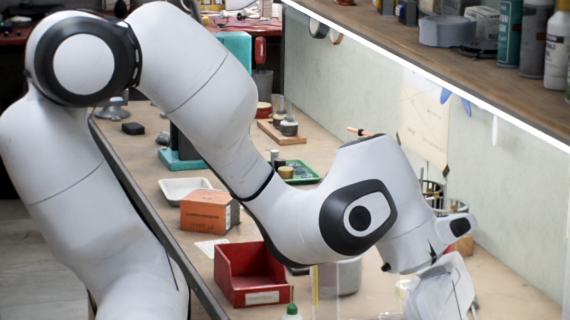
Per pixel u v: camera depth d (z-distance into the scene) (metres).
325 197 1.694
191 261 2.824
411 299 1.700
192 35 1.611
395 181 1.737
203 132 1.638
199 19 3.386
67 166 1.581
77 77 1.515
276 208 1.779
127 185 3.410
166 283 1.659
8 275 5.140
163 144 3.703
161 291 1.626
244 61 3.494
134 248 1.668
